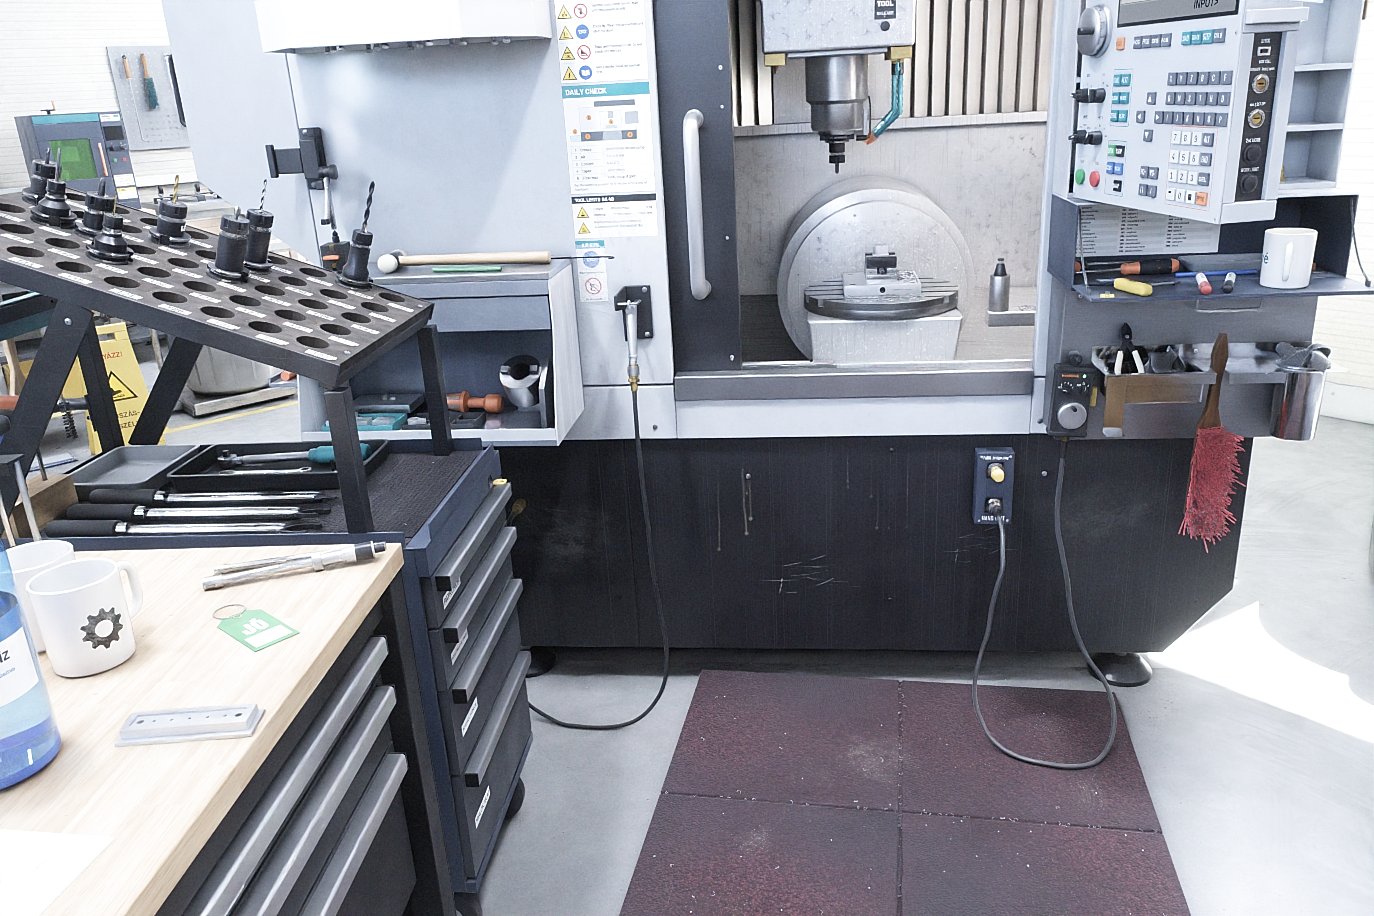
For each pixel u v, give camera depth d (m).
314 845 1.065
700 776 2.258
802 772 2.252
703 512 2.487
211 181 2.544
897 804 2.139
